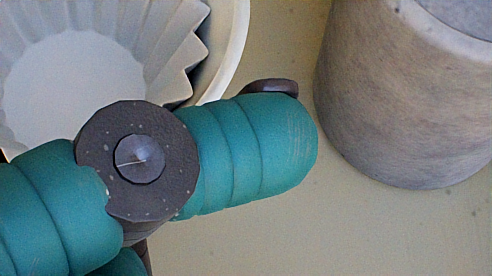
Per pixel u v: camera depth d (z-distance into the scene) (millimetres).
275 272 303
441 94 241
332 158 318
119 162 120
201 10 271
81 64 314
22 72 312
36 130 305
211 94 241
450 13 223
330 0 340
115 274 133
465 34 221
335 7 268
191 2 271
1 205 114
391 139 279
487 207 315
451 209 314
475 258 309
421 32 222
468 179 318
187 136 125
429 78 236
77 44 317
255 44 332
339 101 289
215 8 266
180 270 302
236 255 305
